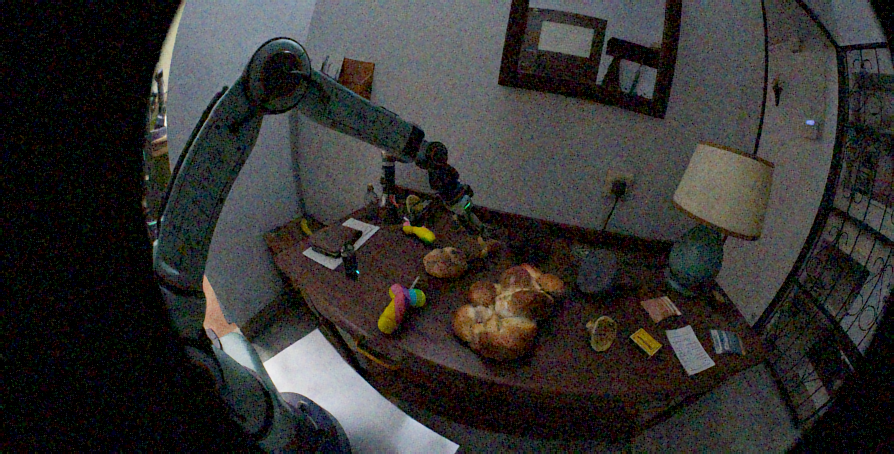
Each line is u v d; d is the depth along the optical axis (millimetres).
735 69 456
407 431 160
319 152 722
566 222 646
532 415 471
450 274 387
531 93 570
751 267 996
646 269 518
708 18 431
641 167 578
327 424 86
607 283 365
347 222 463
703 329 298
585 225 641
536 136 596
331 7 554
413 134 300
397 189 665
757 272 922
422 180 675
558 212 641
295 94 116
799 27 494
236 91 62
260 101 82
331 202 776
